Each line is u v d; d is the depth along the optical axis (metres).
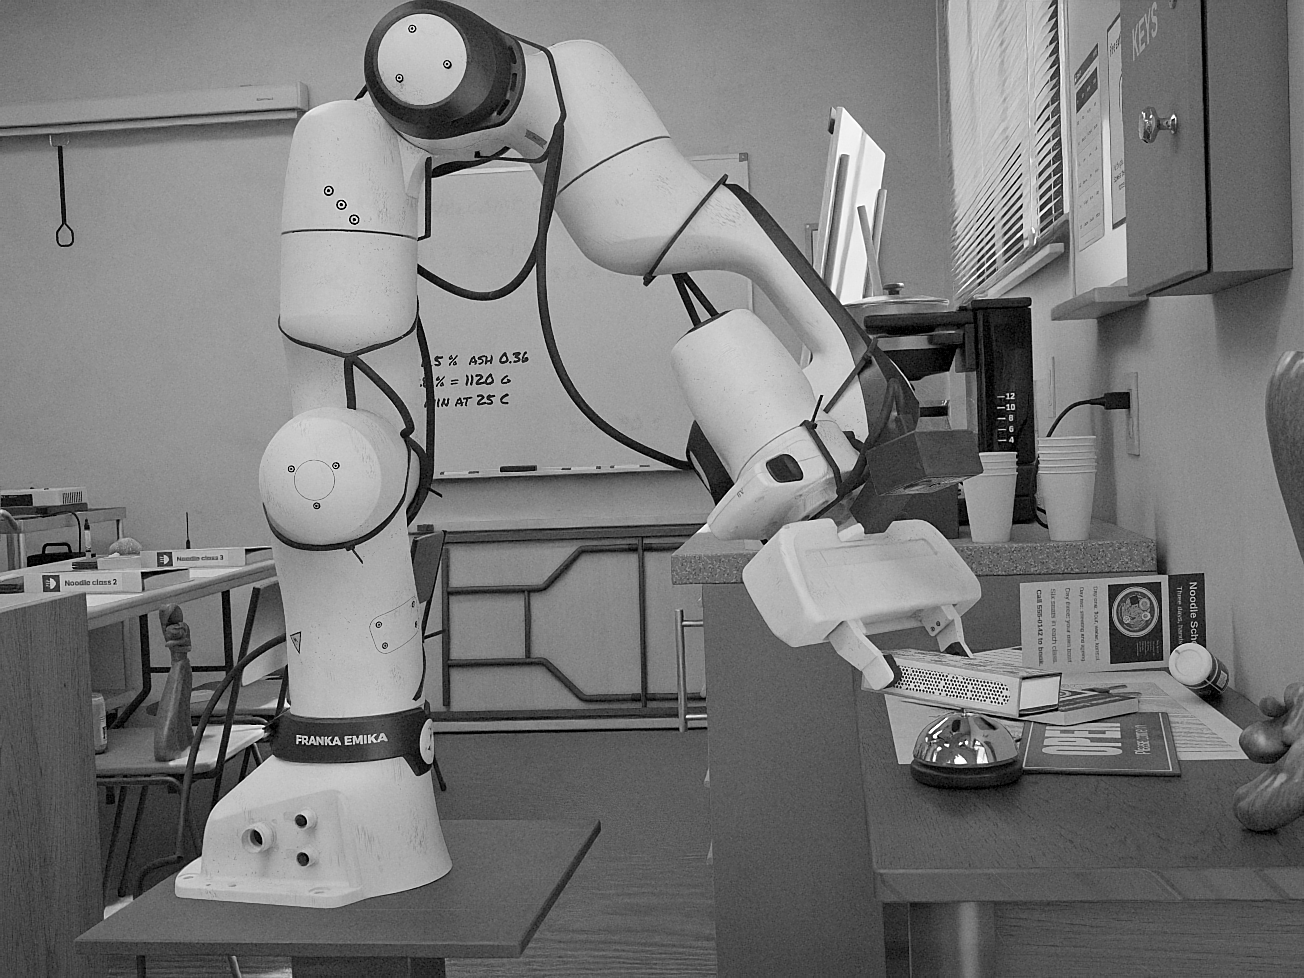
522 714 5.491
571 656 5.519
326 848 1.225
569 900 3.540
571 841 1.363
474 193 5.565
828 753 2.018
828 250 3.529
